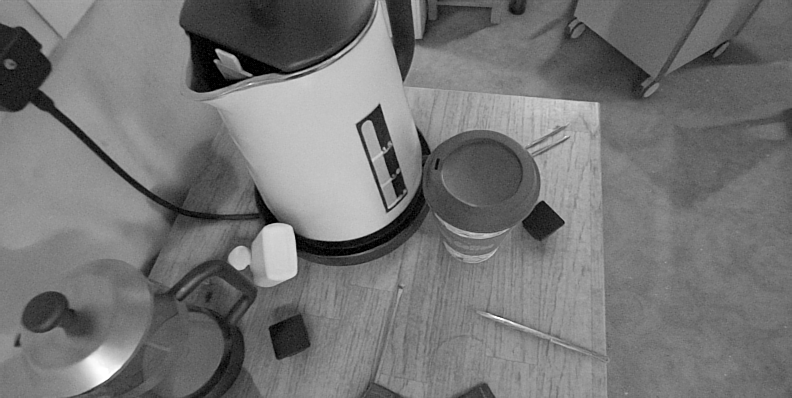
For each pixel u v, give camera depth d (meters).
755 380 1.109
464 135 0.316
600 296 0.367
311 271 0.401
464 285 0.382
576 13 1.658
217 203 0.447
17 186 0.305
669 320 1.197
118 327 0.239
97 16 0.350
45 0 0.299
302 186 0.309
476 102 0.479
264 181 0.319
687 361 1.144
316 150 0.279
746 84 1.555
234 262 0.397
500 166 0.303
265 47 0.230
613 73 1.635
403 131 0.329
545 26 1.787
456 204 0.289
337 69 0.240
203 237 0.429
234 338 0.357
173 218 0.470
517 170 0.300
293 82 0.234
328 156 0.286
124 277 0.256
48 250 0.334
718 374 1.123
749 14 1.469
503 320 0.360
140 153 0.412
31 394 0.335
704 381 1.118
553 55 1.706
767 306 1.191
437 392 0.342
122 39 0.376
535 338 0.355
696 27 1.323
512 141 0.309
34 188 0.317
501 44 1.761
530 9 1.844
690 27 1.289
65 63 0.328
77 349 0.232
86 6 0.329
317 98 0.247
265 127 0.260
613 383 1.135
